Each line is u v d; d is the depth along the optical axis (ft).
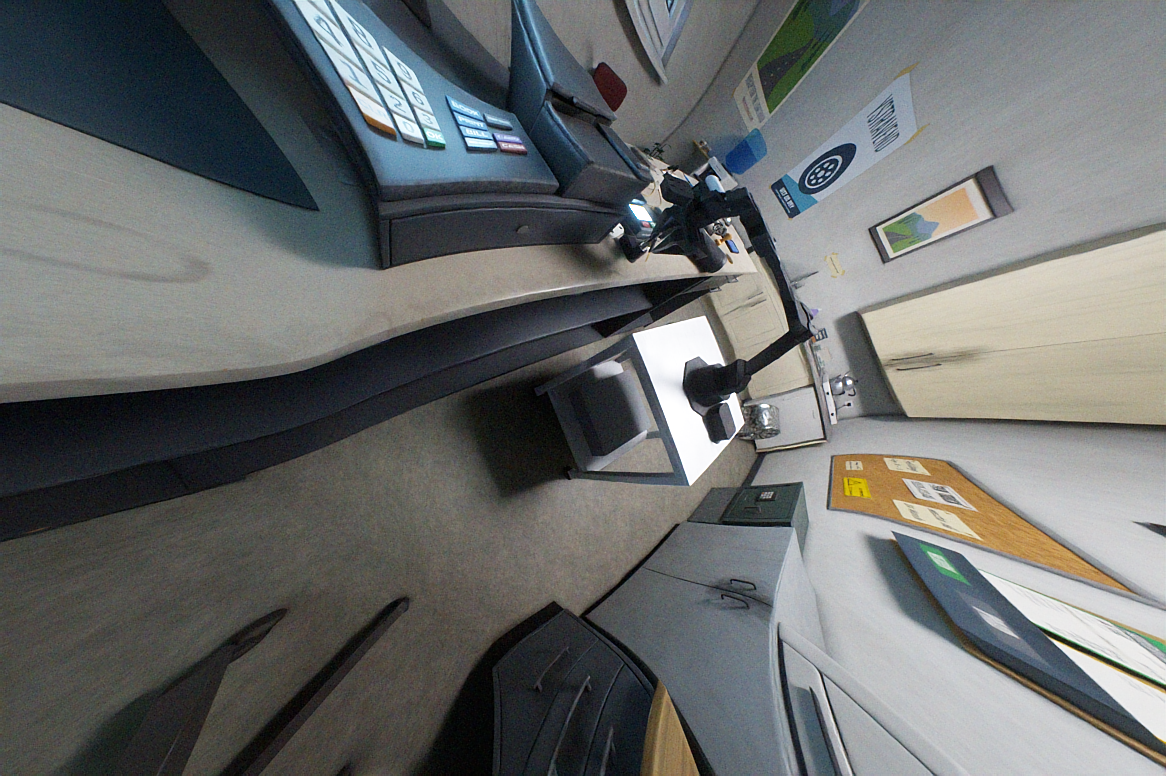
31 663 1.817
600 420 3.768
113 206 0.615
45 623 1.834
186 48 0.770
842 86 5.065
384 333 0.896
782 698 1.961
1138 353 4.076
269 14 0.632
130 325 0.565
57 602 1.847
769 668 2.010
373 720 2.239
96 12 0.720
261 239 0.691
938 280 4.887
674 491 5.697
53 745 1.820
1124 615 2.942
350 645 2.210
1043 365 4.310
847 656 2.750
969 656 2.718
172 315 0.586
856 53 4.966
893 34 4.779
